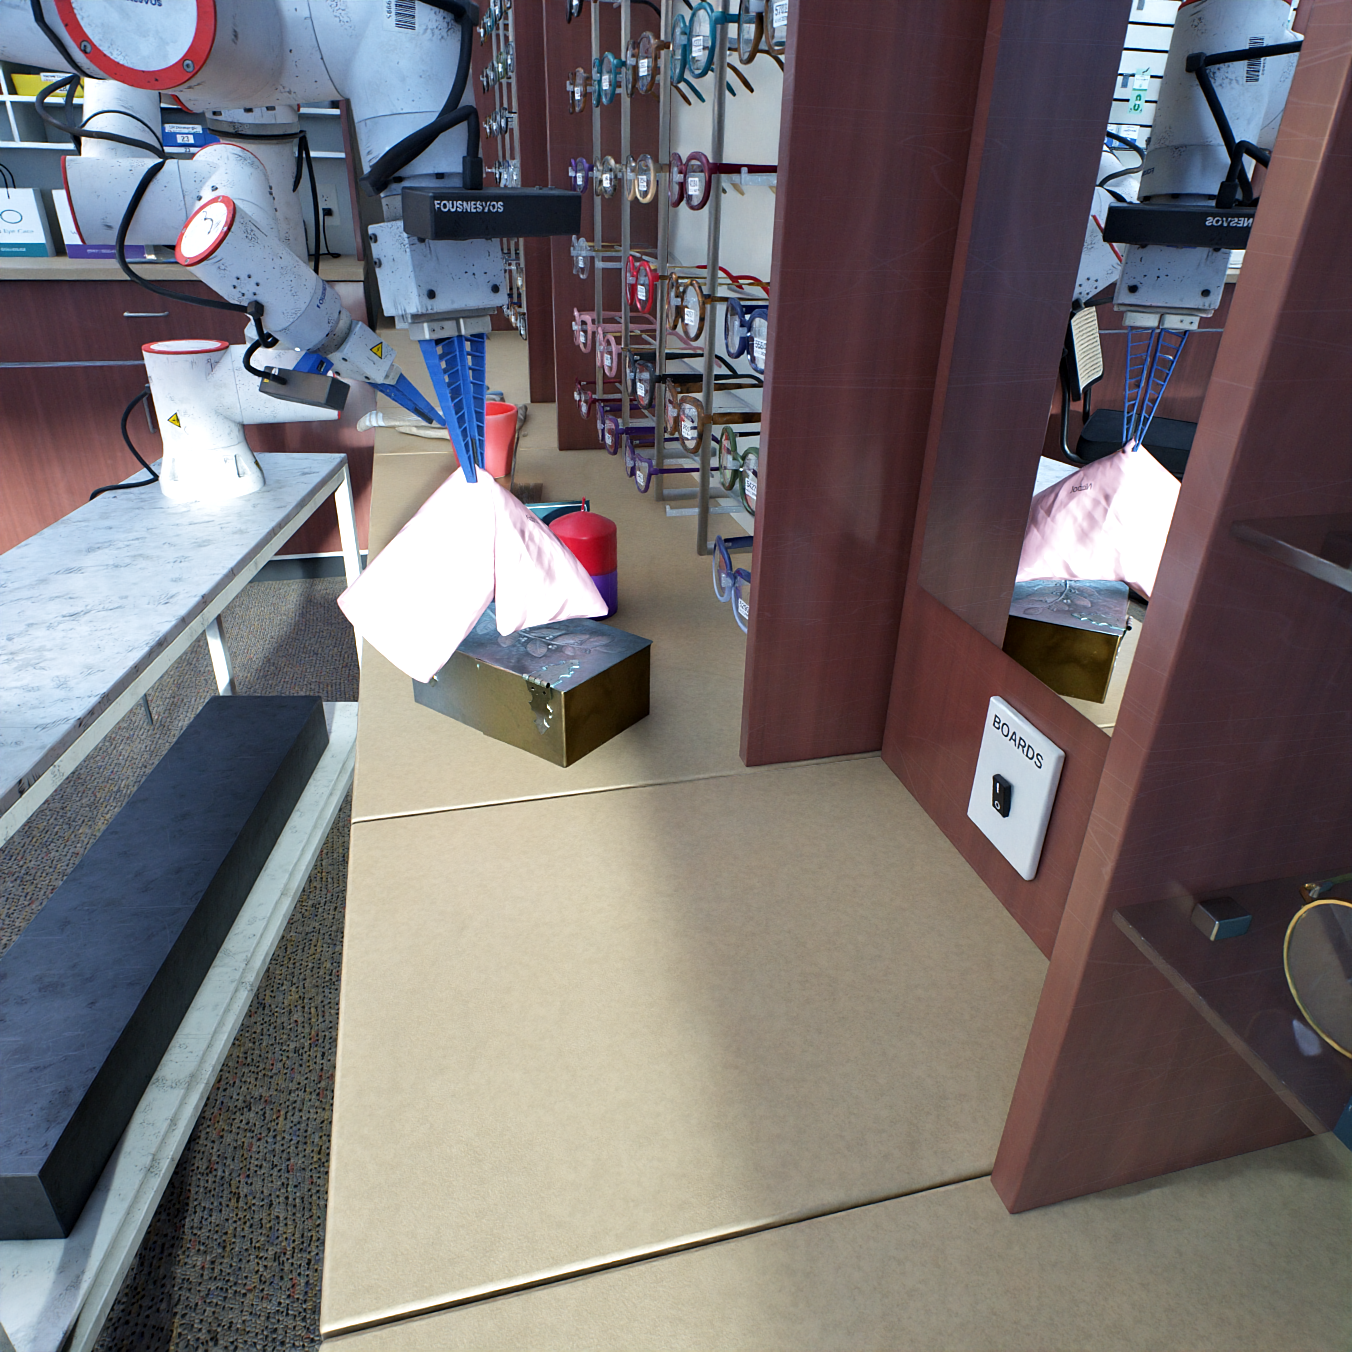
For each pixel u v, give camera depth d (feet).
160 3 1.586
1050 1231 1.392
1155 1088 1.353
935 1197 1.434
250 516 4.547
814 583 2.265
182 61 1.625
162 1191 3.397
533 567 2.397
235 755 5.087
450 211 1.877
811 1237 1.375
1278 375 0.859
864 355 2.040
